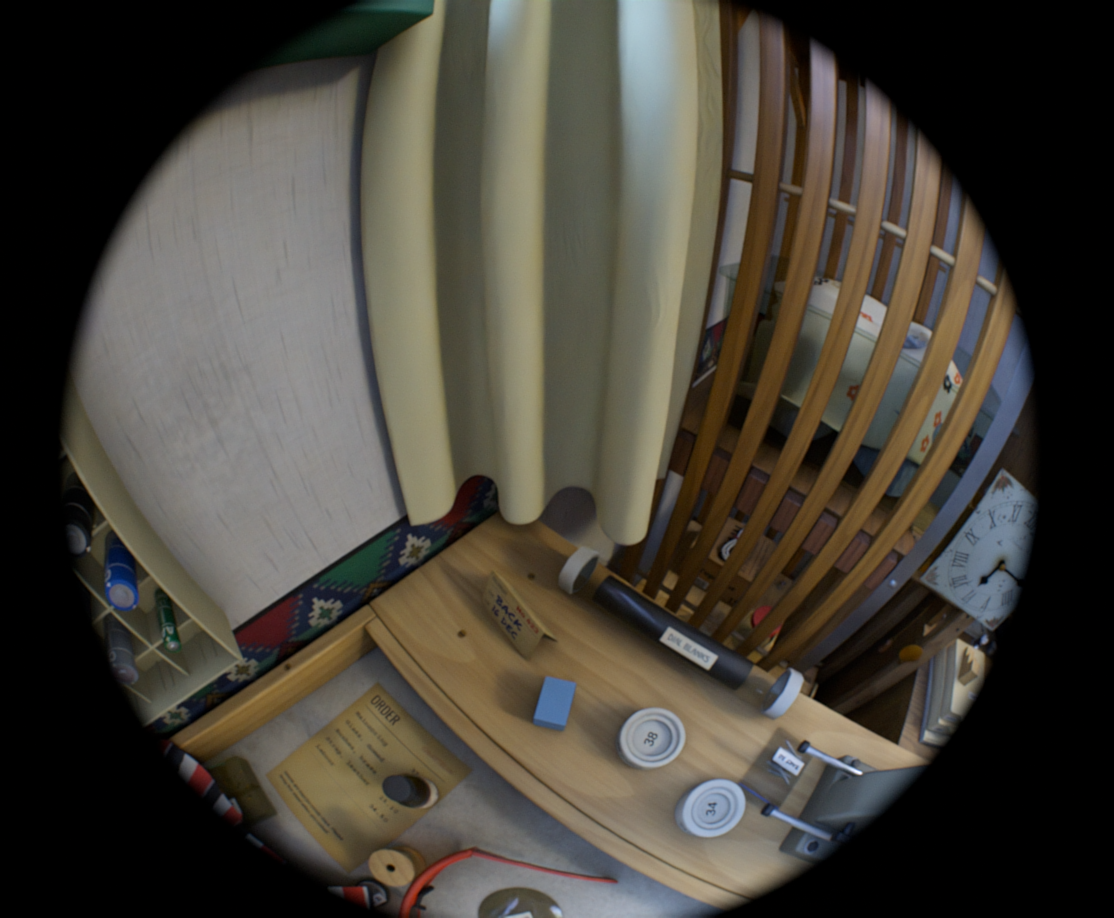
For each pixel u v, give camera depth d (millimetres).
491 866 198
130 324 115
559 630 344
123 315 108
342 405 261
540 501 357
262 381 204
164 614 157
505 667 313
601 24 138
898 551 272
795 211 462
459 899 165
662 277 197
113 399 119
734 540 737
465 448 373
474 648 326
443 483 340
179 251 122
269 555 255
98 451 112
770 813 165
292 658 290
